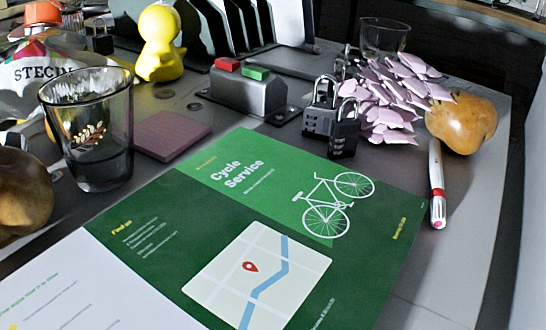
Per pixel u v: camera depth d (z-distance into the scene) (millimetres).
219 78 444
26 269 205
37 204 224
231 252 237
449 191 328
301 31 643
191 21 542
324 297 210
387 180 339
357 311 201
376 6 2547
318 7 2094
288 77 554
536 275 219
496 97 562
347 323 194
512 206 411
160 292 205
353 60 623
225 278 219
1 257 225
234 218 265
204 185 296
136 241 239
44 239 247
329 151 365
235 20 602
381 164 362
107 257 224
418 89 339
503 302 271
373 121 384
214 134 396
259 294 210
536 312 187
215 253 236
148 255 229
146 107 445
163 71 494
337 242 250
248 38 676
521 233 314
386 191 302
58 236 252
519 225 336
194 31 556
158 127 387
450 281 236
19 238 234
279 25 664
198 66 563
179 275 218
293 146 383
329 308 203
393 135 384
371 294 212
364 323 194
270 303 205
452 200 317
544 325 165
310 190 298
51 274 205
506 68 2149
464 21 2199
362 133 398
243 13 636
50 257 217
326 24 2871
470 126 349
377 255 240
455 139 361
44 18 733
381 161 367
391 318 212
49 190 240
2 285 190
